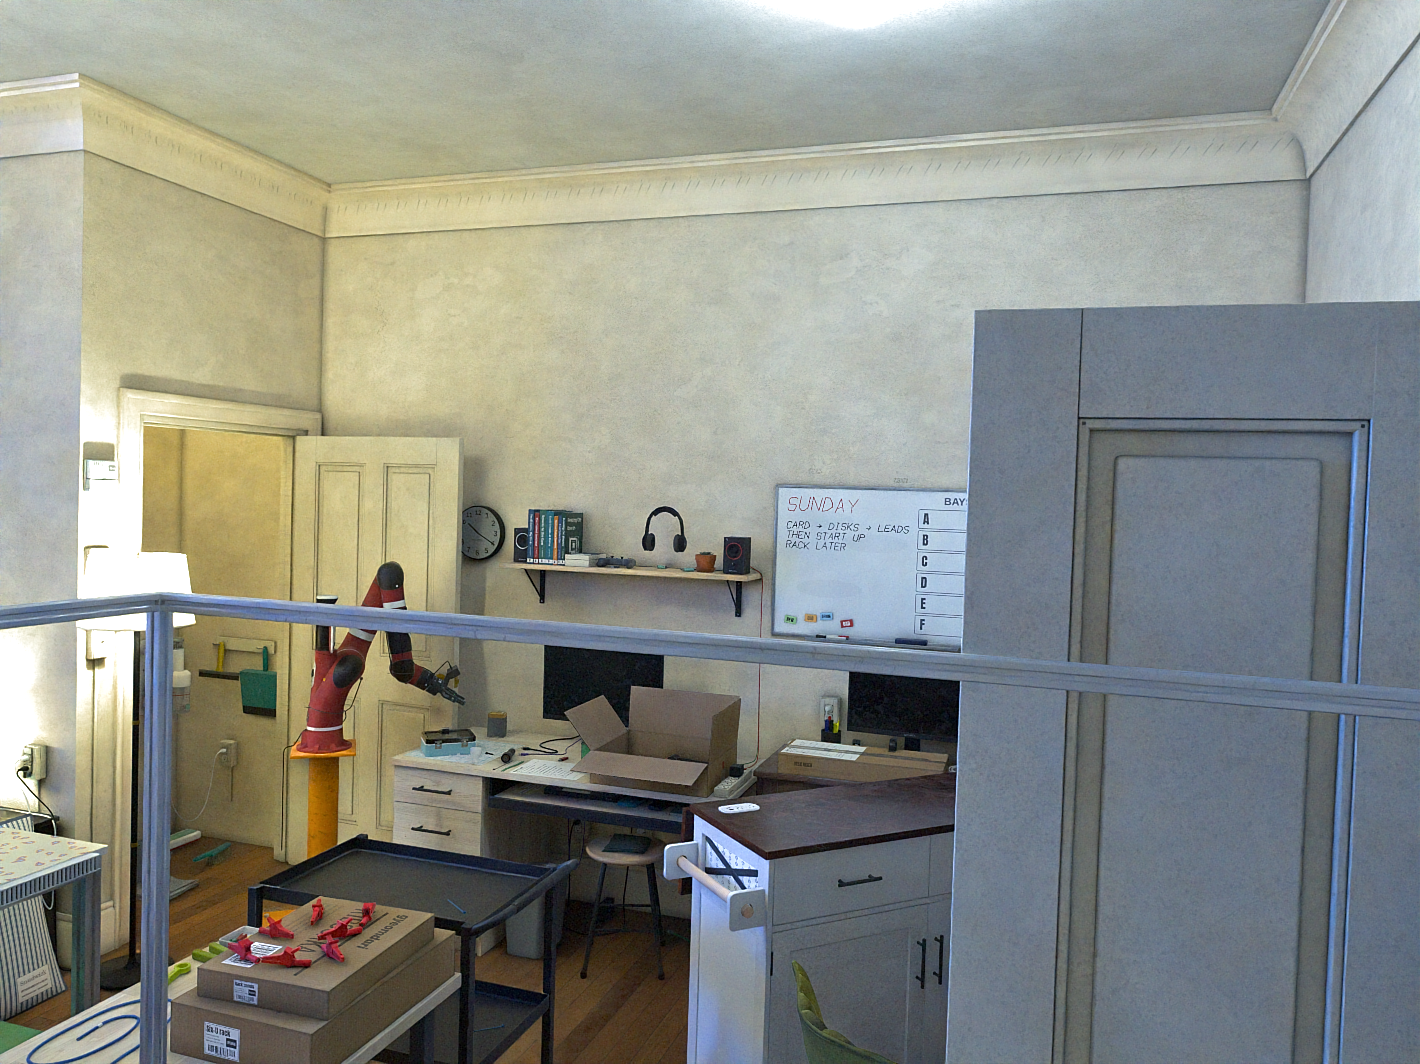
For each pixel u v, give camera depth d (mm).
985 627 1174
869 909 2764
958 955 1189
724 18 3017
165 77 3590
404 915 2244
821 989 2709
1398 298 2658
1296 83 3292
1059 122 3756
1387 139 2804
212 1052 1929
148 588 3657
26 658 3913
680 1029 3542
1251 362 1092
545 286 4648
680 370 4452
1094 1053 1155
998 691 1171
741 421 4369
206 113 3931
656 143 4114
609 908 4453
